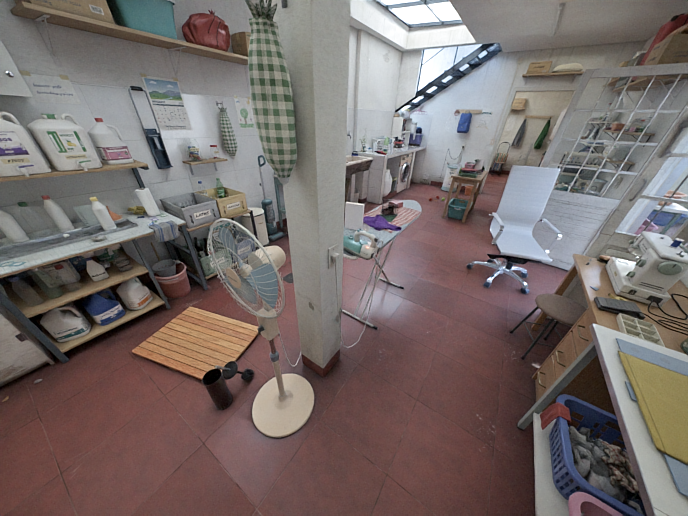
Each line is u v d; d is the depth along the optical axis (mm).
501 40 3967
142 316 2034
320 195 948
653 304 1238
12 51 1442
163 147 2142
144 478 1158
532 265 3016
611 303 1199
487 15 3048
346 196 4329
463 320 2141
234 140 2547
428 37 4427
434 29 4333
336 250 1183
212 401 1467
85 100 1719
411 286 2541
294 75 765
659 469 589
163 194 2289
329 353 1567
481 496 1149
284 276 2604
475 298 2413
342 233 1193
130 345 1786
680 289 1391
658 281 1196
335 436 1334
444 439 1343
